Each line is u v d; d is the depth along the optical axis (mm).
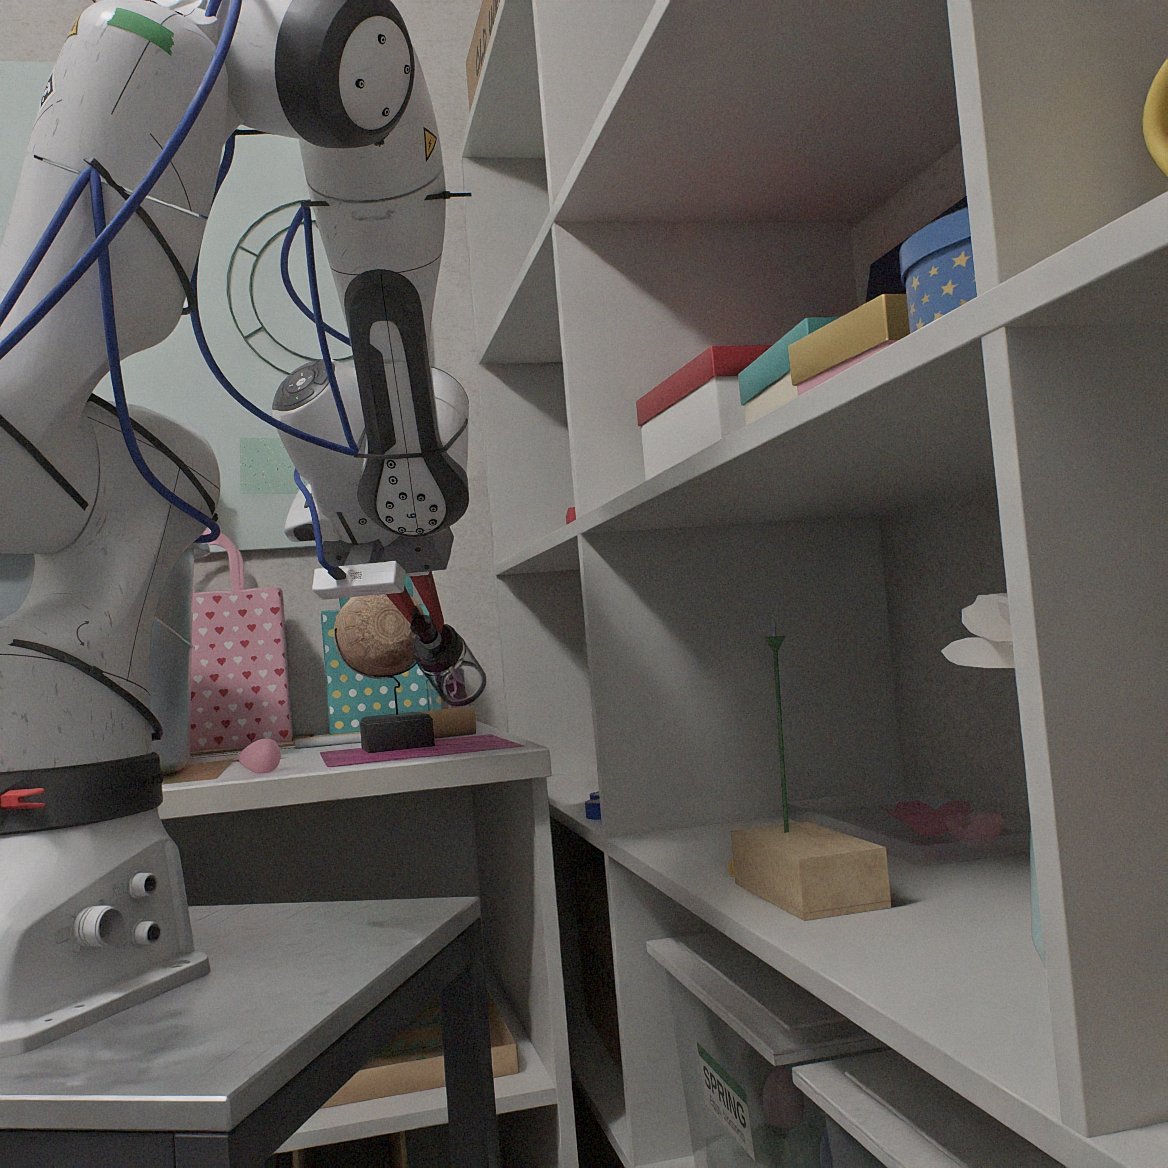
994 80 477
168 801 1158
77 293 678
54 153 665
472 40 1765
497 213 1884
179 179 688
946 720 1237
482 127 1776
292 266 1816
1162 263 398
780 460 804
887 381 564
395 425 956
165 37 663
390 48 717
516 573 1837
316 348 1816
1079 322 473
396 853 1789
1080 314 460
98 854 687
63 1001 645
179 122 617
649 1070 1217
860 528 1313
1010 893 847
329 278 1828
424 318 918
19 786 682
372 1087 1271
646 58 916
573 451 1244
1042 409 471
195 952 737
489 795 1621
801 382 769
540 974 1306
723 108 1016
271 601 1650
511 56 1569
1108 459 477
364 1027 658
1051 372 474
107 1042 601
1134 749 471
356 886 1773
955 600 1202
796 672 1284
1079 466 474
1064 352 476
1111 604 473
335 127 722
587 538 1240
